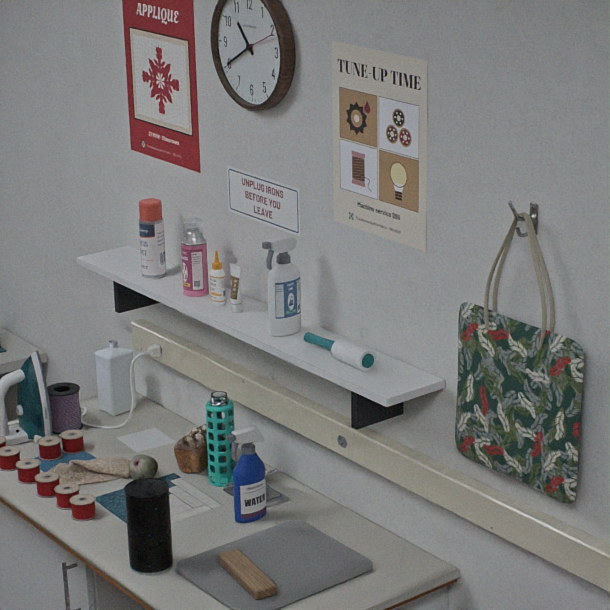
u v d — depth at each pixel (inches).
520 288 126.30
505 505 131.87
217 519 150.59
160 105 162.36
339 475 152.84
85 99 174.49
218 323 150.75
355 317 144.66
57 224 186.92
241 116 151.39
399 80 131.80
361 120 137.04
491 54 122.52
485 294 126.68
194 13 153.52
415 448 142.25
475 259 129.73
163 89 161.17
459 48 125.20
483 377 129.30
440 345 135.96
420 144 131.65
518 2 118.89
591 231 118.63
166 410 175.51
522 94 120.90
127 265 167.59
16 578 164.64
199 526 149.27
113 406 173.68
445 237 132.04
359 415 138.80
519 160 122.89
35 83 182.88
